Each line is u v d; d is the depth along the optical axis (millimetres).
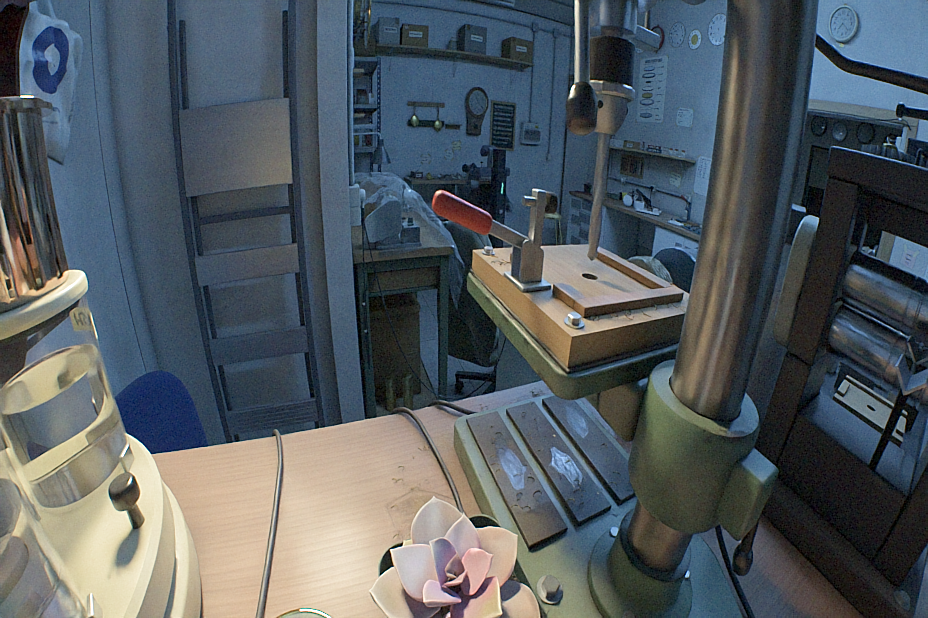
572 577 258
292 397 1338
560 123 4983
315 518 321
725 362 161
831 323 287
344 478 368
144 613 153
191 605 203
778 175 128
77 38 511
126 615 140
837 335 271
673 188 3377
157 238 965
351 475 372
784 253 368
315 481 359
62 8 504
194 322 1099
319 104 1029
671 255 458
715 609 222
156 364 1067
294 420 1278
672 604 219
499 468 349
